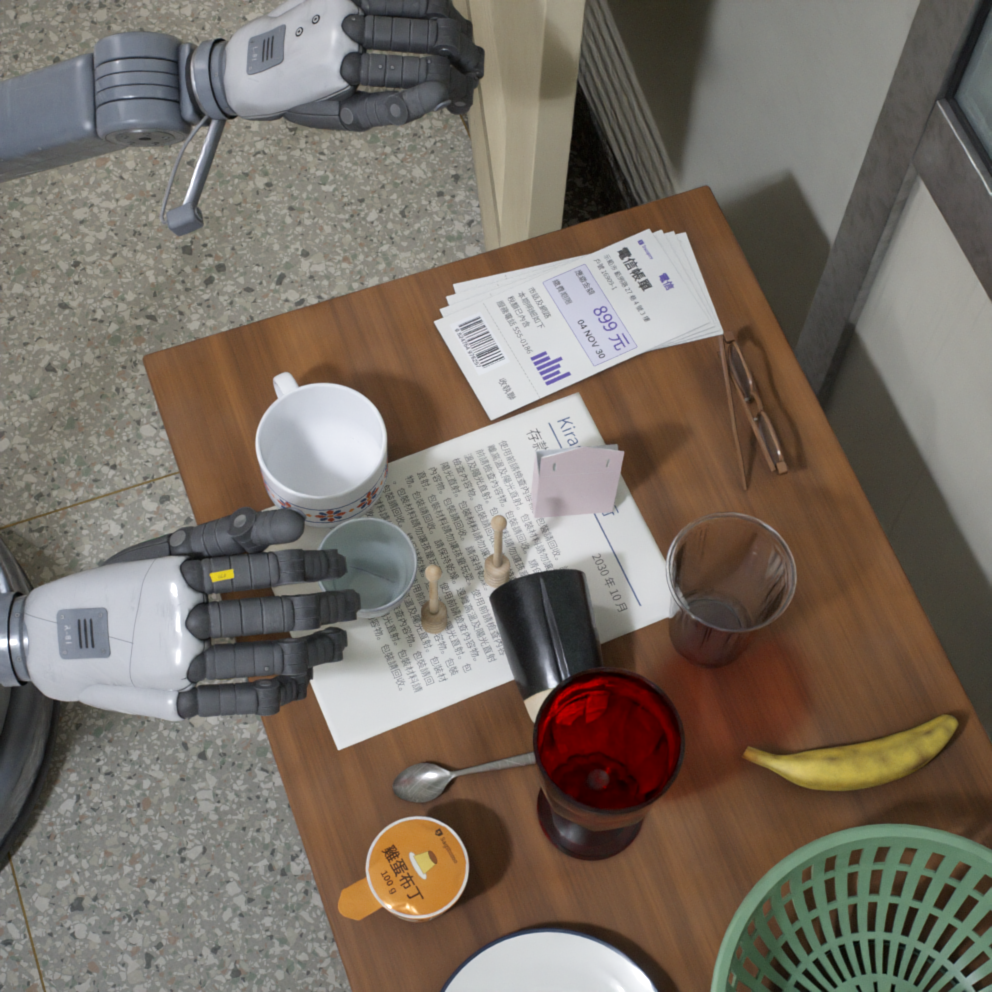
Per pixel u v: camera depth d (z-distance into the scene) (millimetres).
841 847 1252
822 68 1665
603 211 2447
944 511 1623
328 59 1375
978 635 1637
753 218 1954
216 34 2561
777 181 1855
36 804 2077
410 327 1530
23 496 2244
